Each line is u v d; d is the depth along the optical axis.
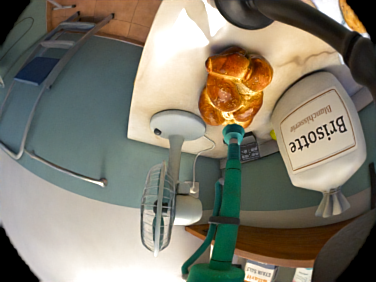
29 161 0.208
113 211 0.367
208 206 0.573
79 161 0.368
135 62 0.712
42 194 0.210
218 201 0.102
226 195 0.097
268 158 0.453
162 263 0.343
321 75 0.126
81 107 0.441
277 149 0.411
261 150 0.483
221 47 0.163
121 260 0.275
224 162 0.686
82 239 0.239
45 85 0.281
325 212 0.097
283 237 0.204
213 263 0.055
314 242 0.098
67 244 0.182
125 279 0.223
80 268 0.146
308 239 0.125
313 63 0.129
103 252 0.257
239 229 0.384
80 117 0.426
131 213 0.400
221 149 0.571
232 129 0.154
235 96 0.179
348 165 0.070
